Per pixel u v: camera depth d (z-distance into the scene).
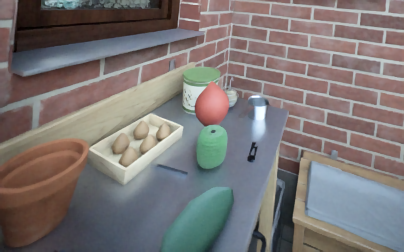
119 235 0.336
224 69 1.258
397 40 1.029
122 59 0.589
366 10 1.076
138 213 0.372
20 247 0.309
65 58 0.450
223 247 0.333
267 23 1.231
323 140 1.117
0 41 0.361
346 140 1.082
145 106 0.660
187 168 0.478
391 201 0.866
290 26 1.191
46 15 0.521
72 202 0.380
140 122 0.557
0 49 0.361
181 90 0.832
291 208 1.152
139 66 0.652
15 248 0.307
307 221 0.764
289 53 1.185
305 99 1.153
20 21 0.477
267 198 0.740
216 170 0.480
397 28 1.031
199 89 0.691
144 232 0.343
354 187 0.916
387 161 1.022
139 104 0.636
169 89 0.762
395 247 0.703
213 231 0.349
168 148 0.531
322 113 1.122
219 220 0.367
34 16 0.499
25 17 0.484
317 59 1.138
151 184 0.430
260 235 0.415
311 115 1.139
